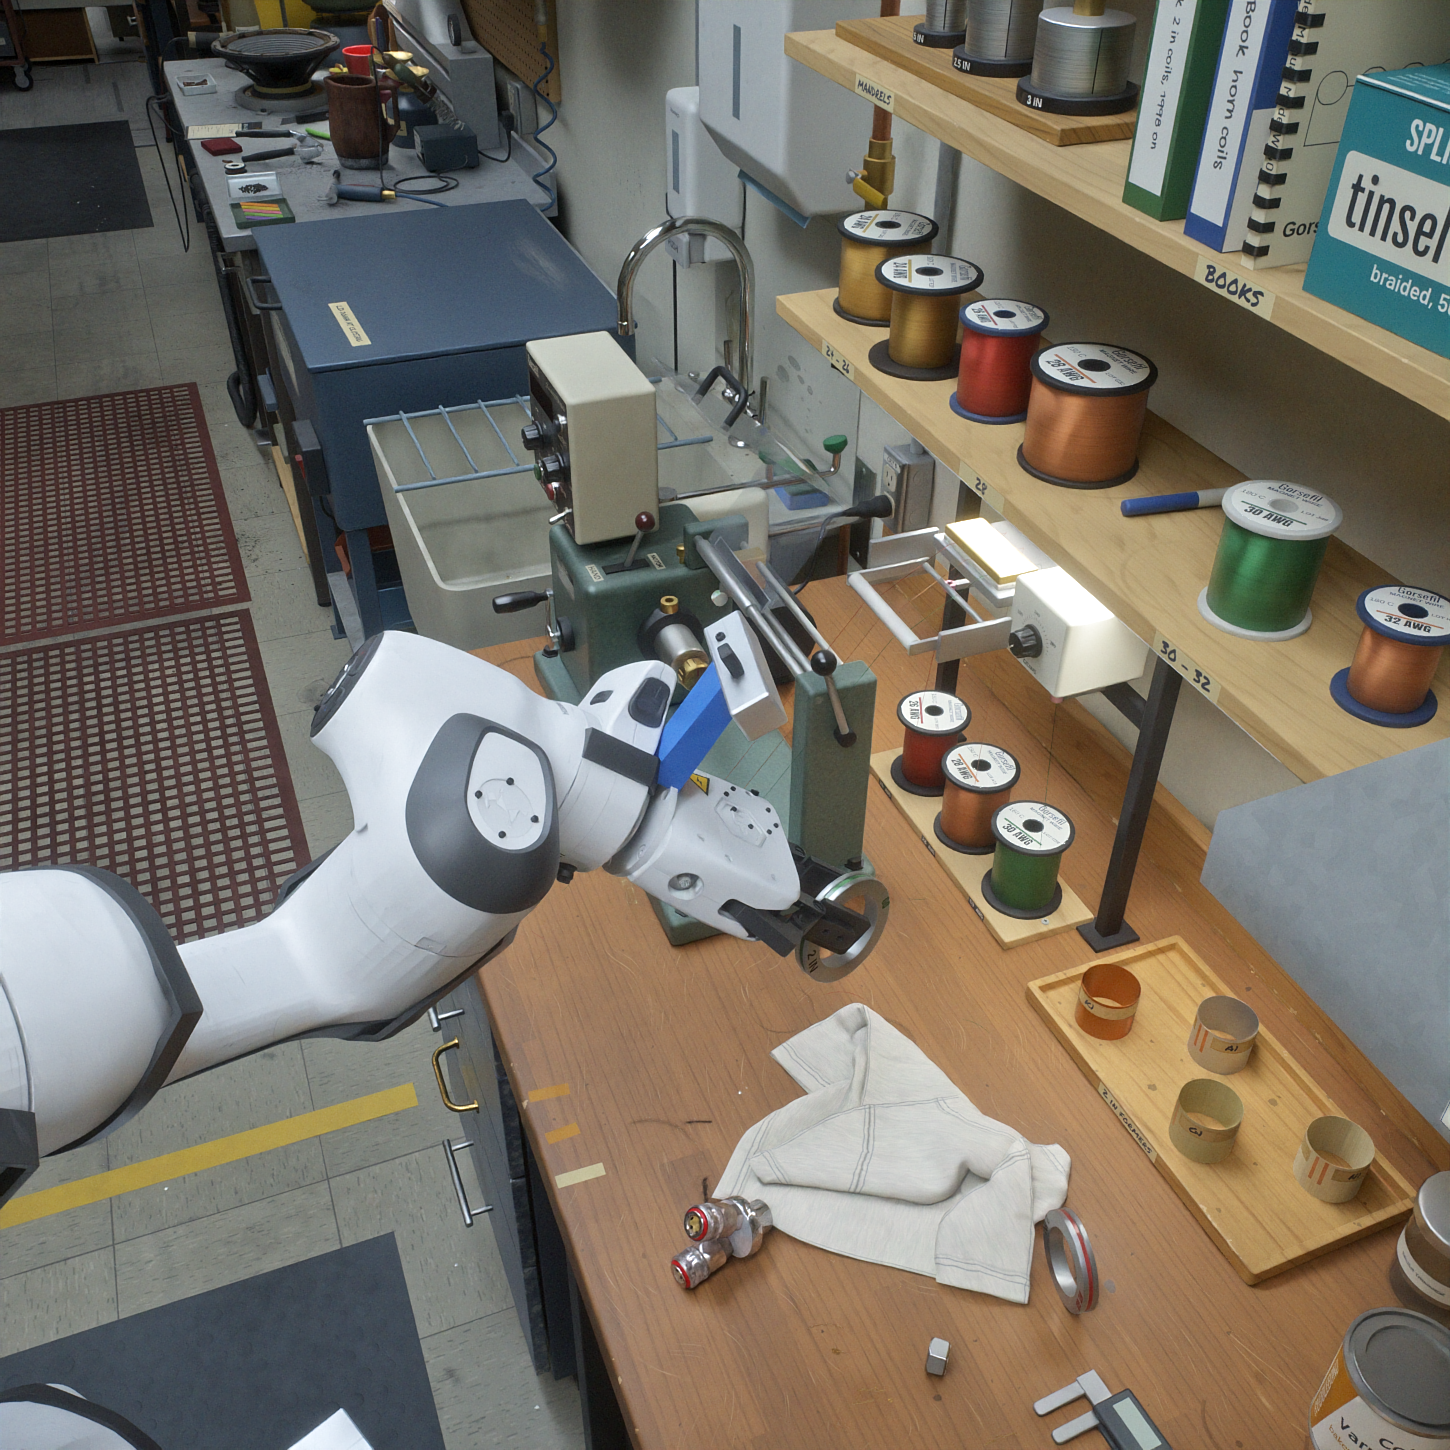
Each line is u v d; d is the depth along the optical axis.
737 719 0.777
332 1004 0.746
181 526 3.751
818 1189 1.168
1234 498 1.012
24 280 5.142
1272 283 0.868
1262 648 1.020
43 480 3.938
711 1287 1.102
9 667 3.236
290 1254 2.076
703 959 1.372
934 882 1.461
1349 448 1.153
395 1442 1.861
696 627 1.541
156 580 3.534
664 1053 1.281
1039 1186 1.144
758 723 0.781
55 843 2.766
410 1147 2.223
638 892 1.445
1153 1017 1.314
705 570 1.542
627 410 1.462
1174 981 1.349
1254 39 0.842
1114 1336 1.074
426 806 0.698
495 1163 1.734
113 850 2.752
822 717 1.298
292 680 3.208
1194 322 1.294
